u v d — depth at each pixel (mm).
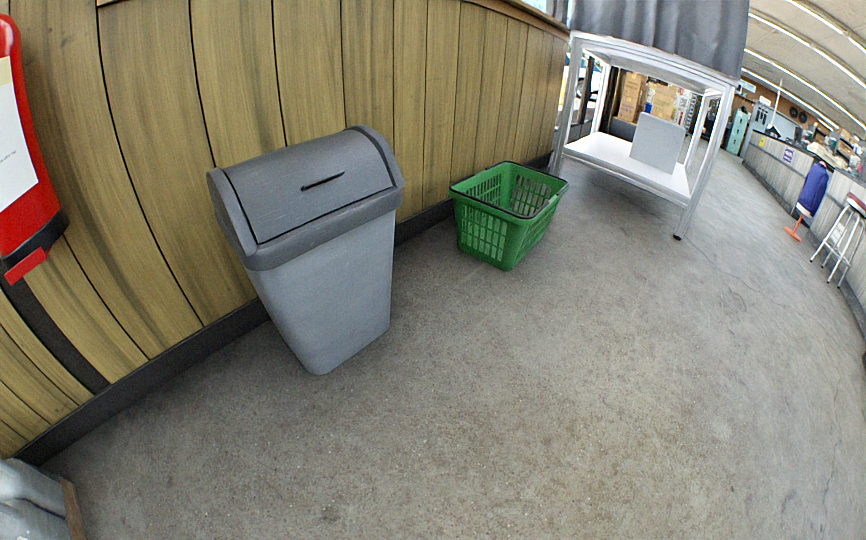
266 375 641
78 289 338
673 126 1194
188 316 584
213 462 445
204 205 523
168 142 407
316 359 606
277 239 403
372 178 511
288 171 423
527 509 419
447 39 784
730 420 465
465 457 515
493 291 902
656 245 1146
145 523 277
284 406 583
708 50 670
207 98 427
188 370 613
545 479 465
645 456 463
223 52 401
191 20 318
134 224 412
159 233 463
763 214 1778
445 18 732
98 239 355
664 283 934
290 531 368
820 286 870
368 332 707
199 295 591
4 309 177
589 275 969
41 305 267
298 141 629
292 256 419
